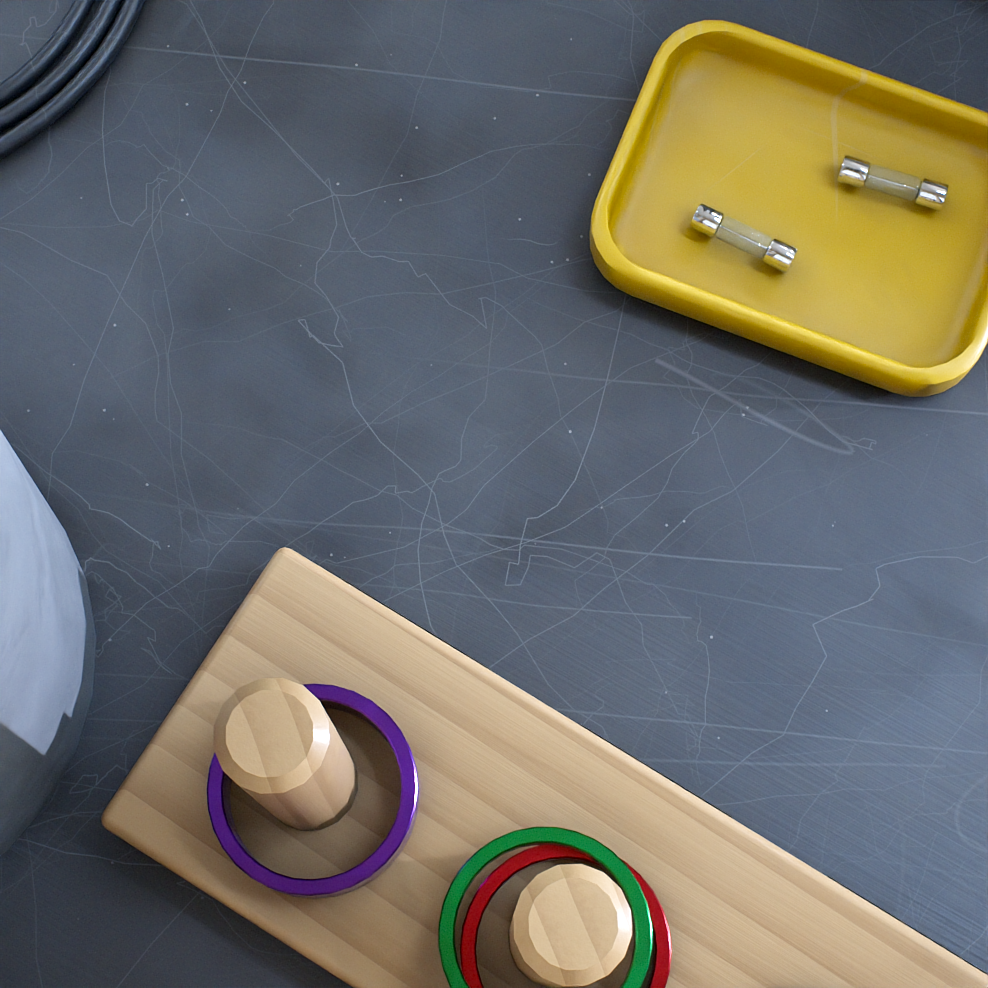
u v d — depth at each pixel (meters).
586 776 0.322
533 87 0.371
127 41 0.374
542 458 0.353
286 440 0.353
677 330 0.359
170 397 0.355
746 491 0.351
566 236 0.364
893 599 0.346
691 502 0.351
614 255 0.350
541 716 0.325
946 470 0.352
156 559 0.348
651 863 0.319
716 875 0.318
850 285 0.358
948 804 0.337
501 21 0.375
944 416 0.355
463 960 0.310
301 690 0.265
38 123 0.366
